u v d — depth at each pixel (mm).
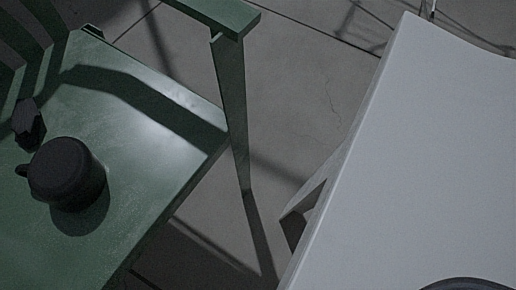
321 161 975
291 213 880
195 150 464
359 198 173
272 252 822
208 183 906
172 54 1157
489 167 191
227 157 954
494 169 190
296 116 1058
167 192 427
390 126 200
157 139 469
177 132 478
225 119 498
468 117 212
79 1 1296
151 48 1164
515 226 171
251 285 775
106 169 437
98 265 369
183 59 1148
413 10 1461
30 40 513
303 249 164
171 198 424
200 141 473
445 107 214
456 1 1575
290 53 1212
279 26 1288
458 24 1457
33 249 368
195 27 1243
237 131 538
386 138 195
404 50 241
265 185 917
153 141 466
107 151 451
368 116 203
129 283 748
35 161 360
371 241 161
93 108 488
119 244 386
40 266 359
